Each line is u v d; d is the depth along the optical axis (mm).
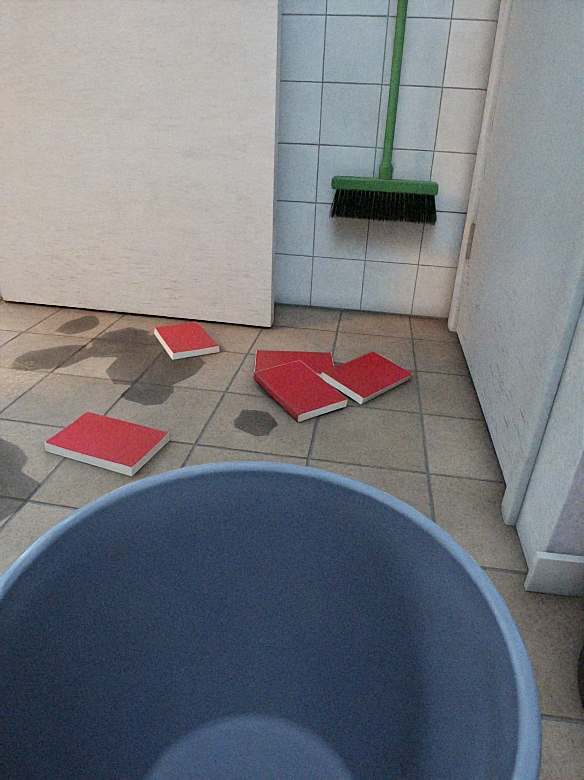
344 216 1455
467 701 312
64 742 347
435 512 786
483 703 290
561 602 640
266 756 468
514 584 665
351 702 449
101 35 1164
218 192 1278
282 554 440
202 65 1155
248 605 461
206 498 415
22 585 314
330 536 419
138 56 1171
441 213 1408
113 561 385
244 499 422
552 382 655
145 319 1459
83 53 1190
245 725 492
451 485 845
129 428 933
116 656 405
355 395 1074
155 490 395
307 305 1592
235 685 487
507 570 688
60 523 350
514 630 286
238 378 1157
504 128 1082
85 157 1302
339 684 456
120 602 399
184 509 411
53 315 1467
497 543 731
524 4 985
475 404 1088
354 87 1305
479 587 316
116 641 403
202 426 979
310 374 1122
